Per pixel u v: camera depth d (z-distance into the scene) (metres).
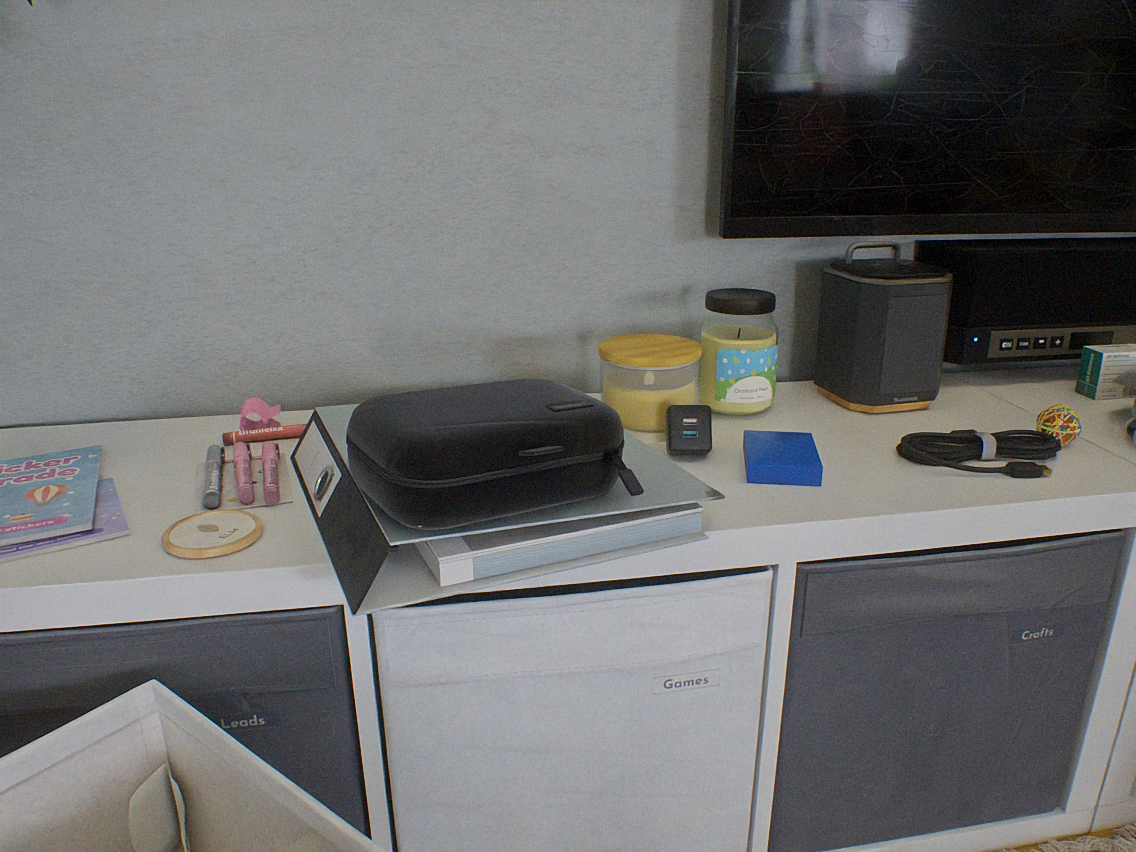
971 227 1.018
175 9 0.865
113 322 0.955
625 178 1.001
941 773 0.841
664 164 1.003
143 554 0.666
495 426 0.601
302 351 1.002
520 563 0.633
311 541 0.687
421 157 0.955
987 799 0.867
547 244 1.010
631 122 0.981
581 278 1.031
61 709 0.649
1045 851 0.874
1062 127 0.998
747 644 0.737
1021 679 0.819
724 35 0.966
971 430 0.888
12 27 0.843
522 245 1.006
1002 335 1.045
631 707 0.739
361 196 0.957
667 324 1.068
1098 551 0.781
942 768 0.839
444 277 1.003
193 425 0.952
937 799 0.853
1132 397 1.023
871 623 0.750
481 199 0.981
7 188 0.891
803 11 0.905
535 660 0.695
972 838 0.877
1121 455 0.847
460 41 0.922
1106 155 1.019
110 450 0.880
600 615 0.698
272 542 0.685
